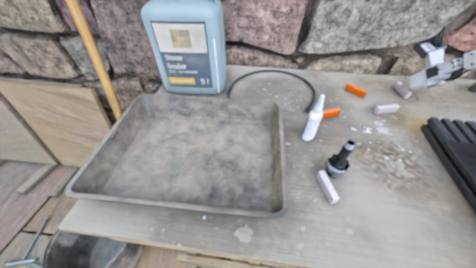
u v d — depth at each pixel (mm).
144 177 410
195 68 543
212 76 562
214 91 599
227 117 525
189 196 382
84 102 952
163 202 315
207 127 511
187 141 478
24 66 932
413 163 435
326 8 600
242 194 384
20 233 1064
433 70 467
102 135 1080
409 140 481
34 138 1179
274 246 324
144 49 775
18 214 1131
